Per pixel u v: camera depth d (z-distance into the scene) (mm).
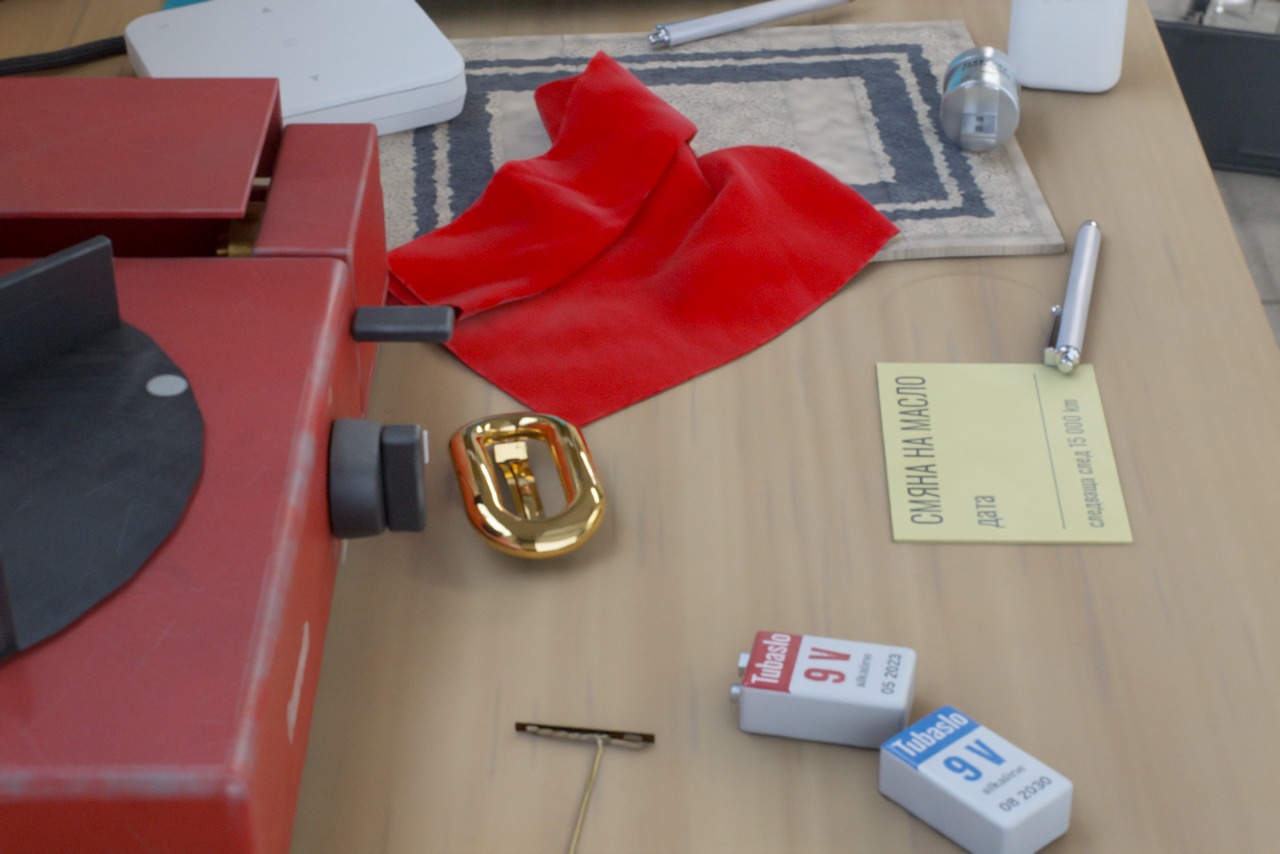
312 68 1006
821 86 1039
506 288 899
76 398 713
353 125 854
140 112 833
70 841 593
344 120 989
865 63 1057
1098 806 689
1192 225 952
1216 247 938
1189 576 773
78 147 813
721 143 998
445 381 864
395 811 688
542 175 937
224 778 586
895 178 974
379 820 685
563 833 680
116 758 590
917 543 787
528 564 779
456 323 891
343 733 714
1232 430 839
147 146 813
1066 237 945
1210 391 858
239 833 592
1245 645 746
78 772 587
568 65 1056
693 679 733
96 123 826
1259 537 790
